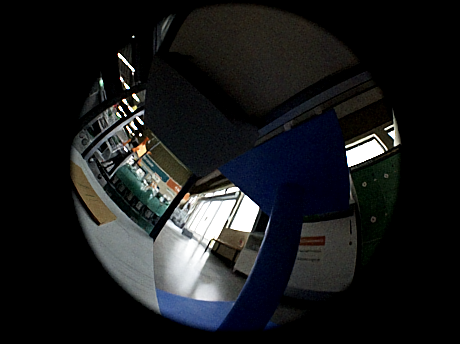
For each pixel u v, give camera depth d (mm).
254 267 249
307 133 261
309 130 253
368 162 890
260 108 390
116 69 217
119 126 398
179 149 515
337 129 206
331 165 283
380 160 684
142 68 459
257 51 232
